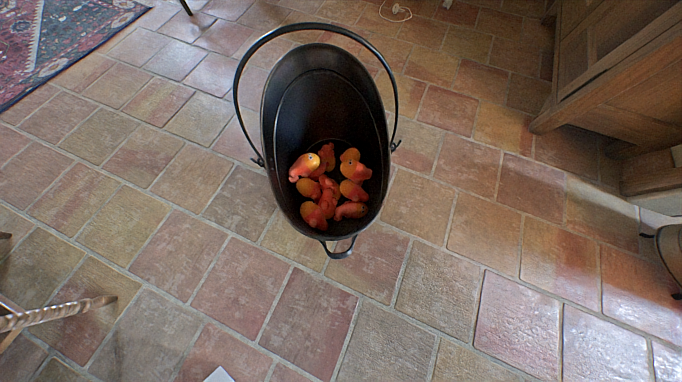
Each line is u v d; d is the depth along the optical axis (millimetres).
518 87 817
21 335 505
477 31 945
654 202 598
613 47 534
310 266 567
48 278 552
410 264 570
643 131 572
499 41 918
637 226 614
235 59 869
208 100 784
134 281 551
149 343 500
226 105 775
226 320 519
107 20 947
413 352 496
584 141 723
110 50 886
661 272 565
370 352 496
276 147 450
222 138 720
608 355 496
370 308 530
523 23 969
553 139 725
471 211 627
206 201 634
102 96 788
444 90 809
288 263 570
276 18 971
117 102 778
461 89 811
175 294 539
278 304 533
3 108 756
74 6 985
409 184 659
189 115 757
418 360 491
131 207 626
